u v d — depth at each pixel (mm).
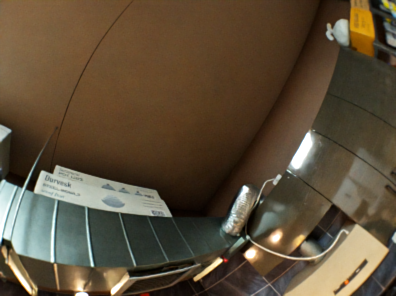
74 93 594
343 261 340
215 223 811
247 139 1395
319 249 569
